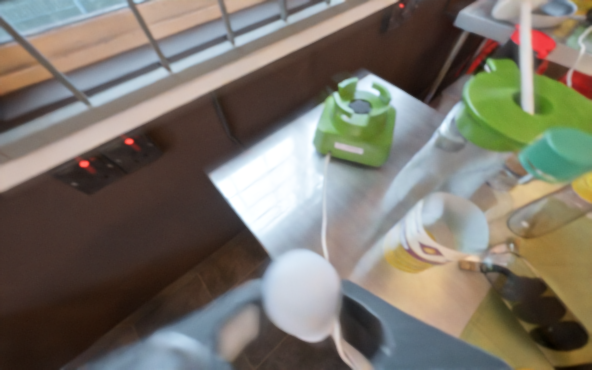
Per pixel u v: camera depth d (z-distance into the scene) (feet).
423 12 3.159
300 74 2.313
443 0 3.321
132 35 1.439
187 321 0.305
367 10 2.227
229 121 2.087
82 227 1.784
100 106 1.219
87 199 1.663
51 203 1.515
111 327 3.042
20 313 1.919
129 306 3.003
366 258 1.320
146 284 2.933
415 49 3.770
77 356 2.923
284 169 1.679
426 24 3.453
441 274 1.265
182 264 3.221
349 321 0.378
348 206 1.504
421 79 4.982
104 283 2.381
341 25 2.121
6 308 1.799
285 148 1.790
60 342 2.527
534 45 1.089
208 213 2.828
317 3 1.895
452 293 1.212
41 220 1.542
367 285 1.242
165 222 2.400
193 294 3.577
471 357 0.229
